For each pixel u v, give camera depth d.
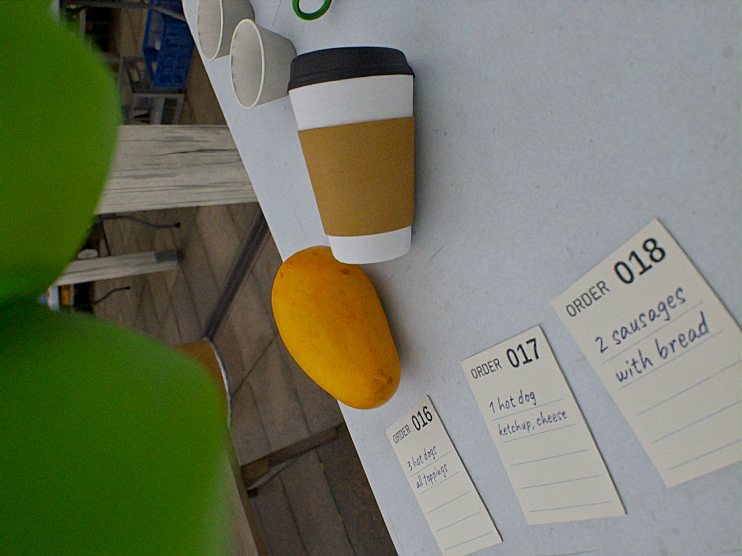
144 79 3.146
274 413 2.528
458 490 0.306
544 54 0.223
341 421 1.993
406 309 0.325
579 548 0.241
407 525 0.356
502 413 0.269
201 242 3.101
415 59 0.288
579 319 0.225
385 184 0.269
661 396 0.199
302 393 2.243
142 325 4.851
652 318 0.199
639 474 0.212
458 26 0.260
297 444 2.015
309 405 2.202
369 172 0.264
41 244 0.054
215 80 0.532
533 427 0.254
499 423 0.272
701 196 0.179
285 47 0.384
